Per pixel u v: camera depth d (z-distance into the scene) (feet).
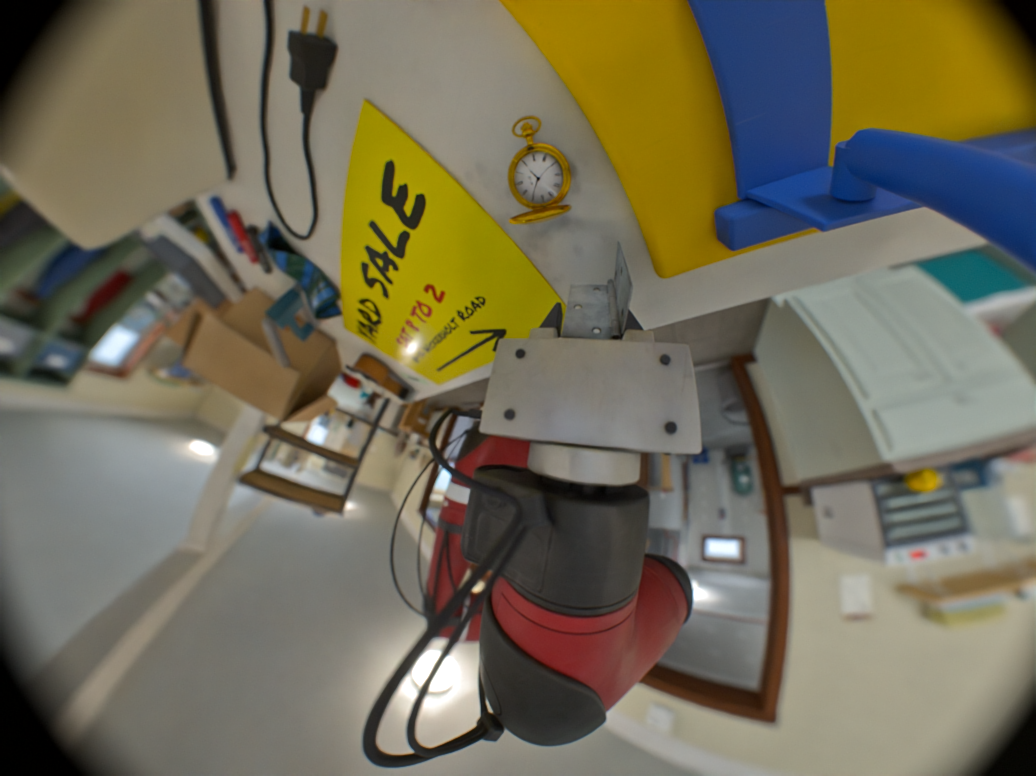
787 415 1.901
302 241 0.483
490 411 0.335
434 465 9.557
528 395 0.330
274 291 0.814
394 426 13.657
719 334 2.905
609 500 0.219
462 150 0.282
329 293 0.698
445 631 0.581
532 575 0.187
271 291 0.822
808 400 1.390
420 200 0.384
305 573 2.104
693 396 0.258
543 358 0.349
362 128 0.198
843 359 0.813
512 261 0.537
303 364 1.116
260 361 0.764
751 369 2.836
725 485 8.368
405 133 0.232
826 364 1.030
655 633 0.187
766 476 1.948
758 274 0.336
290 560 2.121
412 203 0.390
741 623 2.126
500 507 0.253
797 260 0.247
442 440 10.327
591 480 0.235
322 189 0.317
